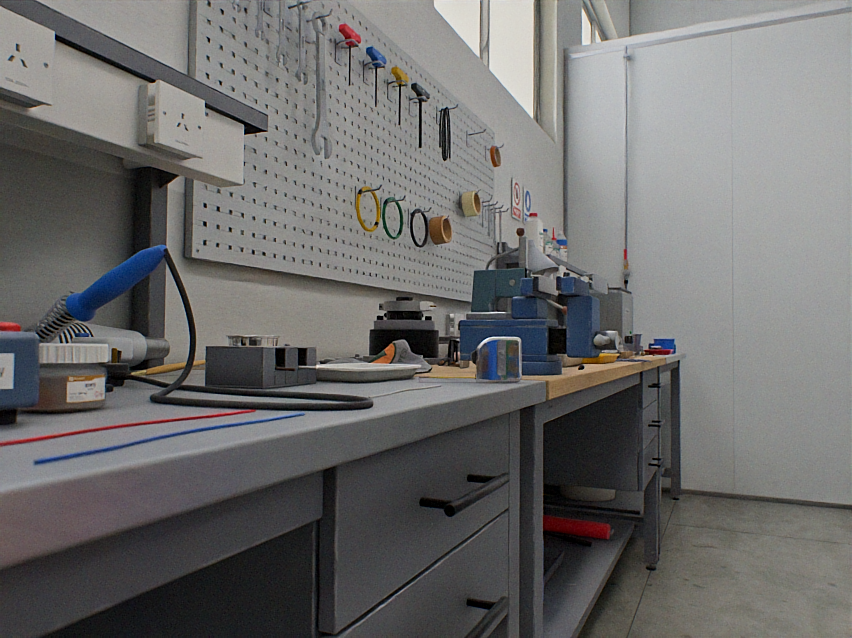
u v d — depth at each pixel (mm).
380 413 518
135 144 921
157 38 1283
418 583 643
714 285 3999
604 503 2982
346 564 523
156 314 1214
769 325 3871
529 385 892
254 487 377
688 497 3937
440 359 1653
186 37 1352
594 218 4306
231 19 1439
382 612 577
